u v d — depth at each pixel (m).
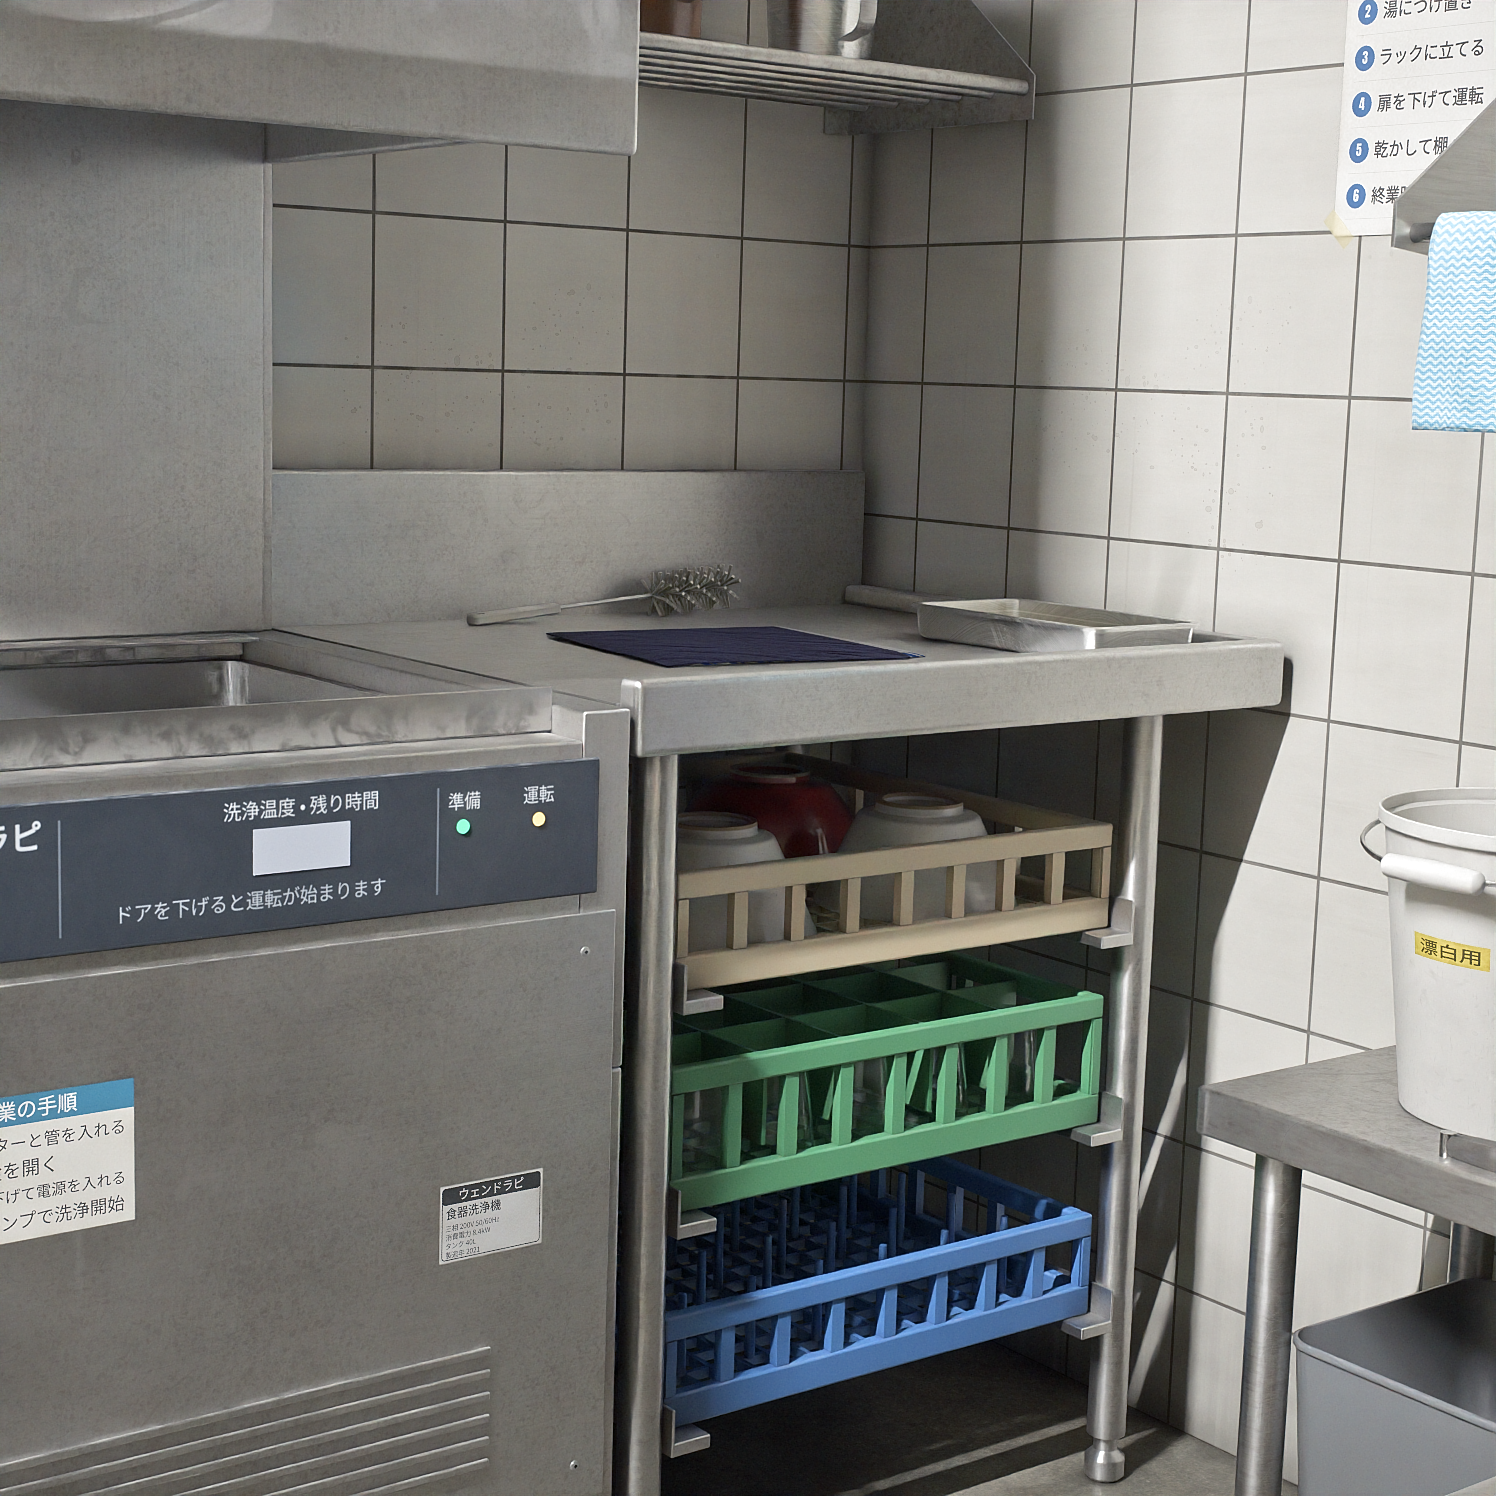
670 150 2.656
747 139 2.714
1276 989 2.424
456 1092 1.866
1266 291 2.377
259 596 2.361
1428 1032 1.918
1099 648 2.309
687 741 1.954
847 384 2.843
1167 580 2.503
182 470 2.298
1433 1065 1.918
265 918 1.749
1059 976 2.665
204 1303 1.763
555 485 2.591
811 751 2.884
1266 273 2.376
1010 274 2.655
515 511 2.567
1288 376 2.363
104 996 1.686
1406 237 1.987
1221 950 2.478
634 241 2.644
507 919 1.876
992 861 2.341
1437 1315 2.152
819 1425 2.553
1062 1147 2.679
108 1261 1.714
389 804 1.796
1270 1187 2.008
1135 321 2.515
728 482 2.724
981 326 2.696
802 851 2.485
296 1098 1.785
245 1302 1.783
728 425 2.751
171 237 2.261
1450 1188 1.827
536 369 2.594
